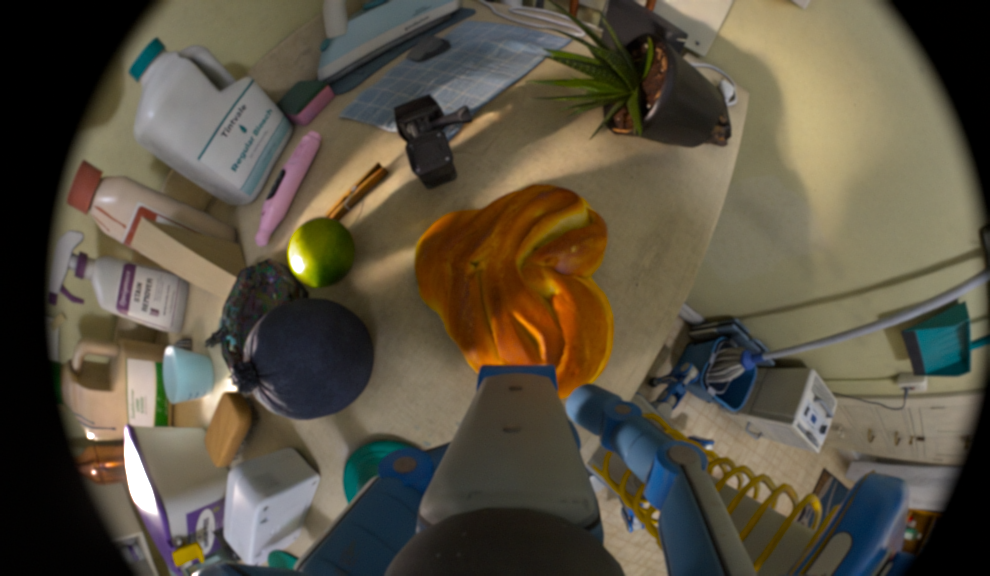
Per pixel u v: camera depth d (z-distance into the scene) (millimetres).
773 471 902
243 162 185
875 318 293
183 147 100
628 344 188
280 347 103
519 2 319
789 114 235
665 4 217
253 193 218
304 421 176
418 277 165
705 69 269
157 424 127
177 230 113
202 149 124
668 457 66
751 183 408
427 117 189
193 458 118
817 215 321
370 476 154
